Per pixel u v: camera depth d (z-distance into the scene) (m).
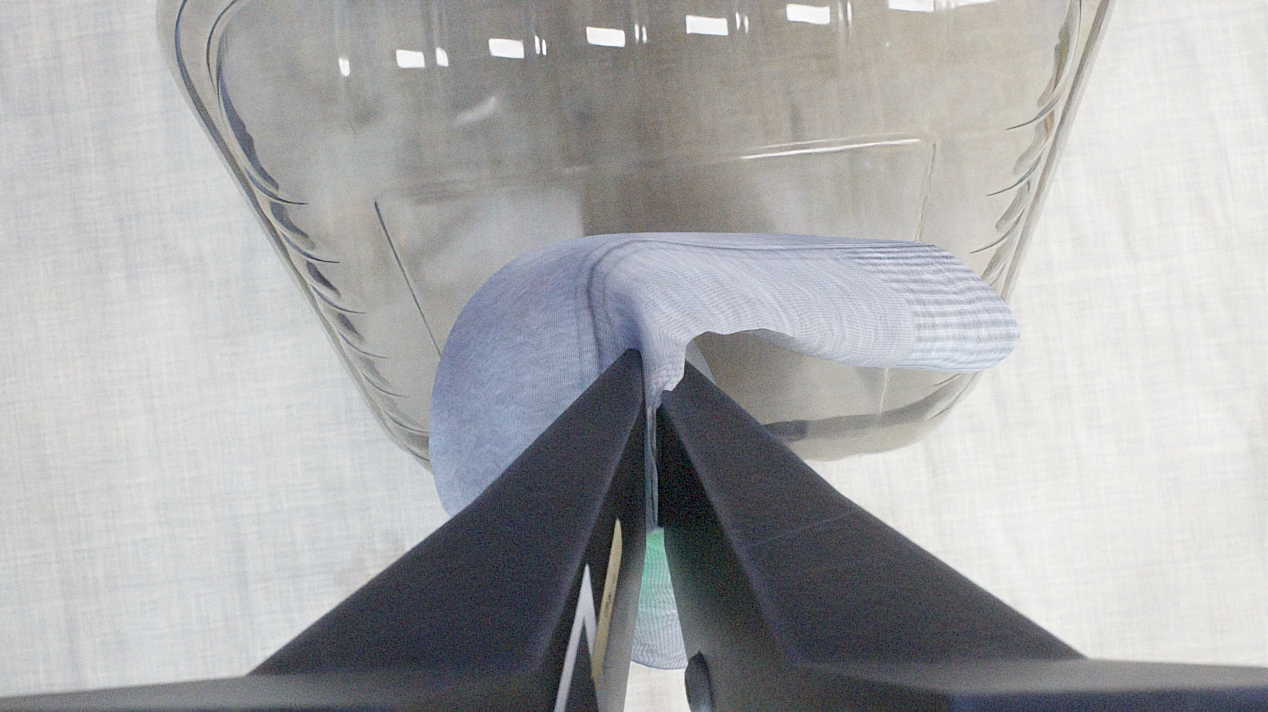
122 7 0.399
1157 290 0.373
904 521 0.379
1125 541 0.374
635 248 0.113
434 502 0.390
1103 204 0.374
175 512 0.397
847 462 0.380
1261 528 0.371
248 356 0.395
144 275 0.398
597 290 0.111
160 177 0.397
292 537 0.394
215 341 0.396
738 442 0.082
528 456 0.080
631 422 0.086
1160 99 0.373
